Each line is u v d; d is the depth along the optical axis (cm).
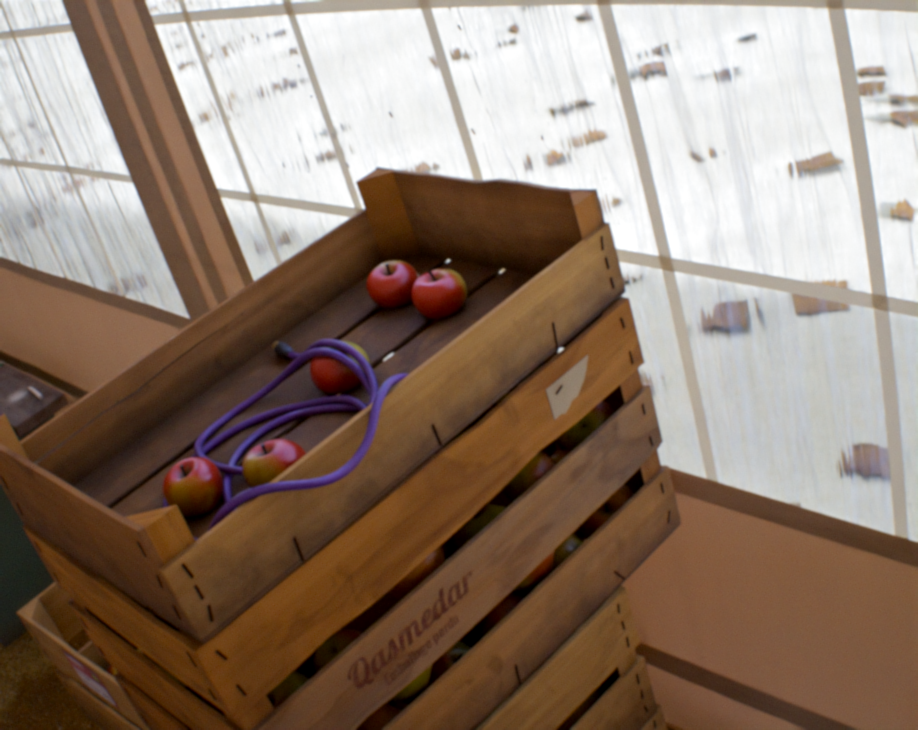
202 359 114.0
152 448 108.2
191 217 174.4
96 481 105.9
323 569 89.6
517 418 101.3
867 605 116.9
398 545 94.5
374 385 102.0
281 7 130.4
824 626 123.7
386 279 116.6
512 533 103.7
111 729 141.7
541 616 108.7
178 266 187.3
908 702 120.2
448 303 112.0
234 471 98.9
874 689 123.2
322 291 122.8
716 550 130.0
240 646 85.4
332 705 92.8
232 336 116.0
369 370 103.0
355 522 91.1
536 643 109.0
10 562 241.6
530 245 114.5
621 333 108.8
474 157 122.0
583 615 113.2
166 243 186.0
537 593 107.7
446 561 99.3
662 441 116.5
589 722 116.9
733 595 132.3
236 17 137.7
